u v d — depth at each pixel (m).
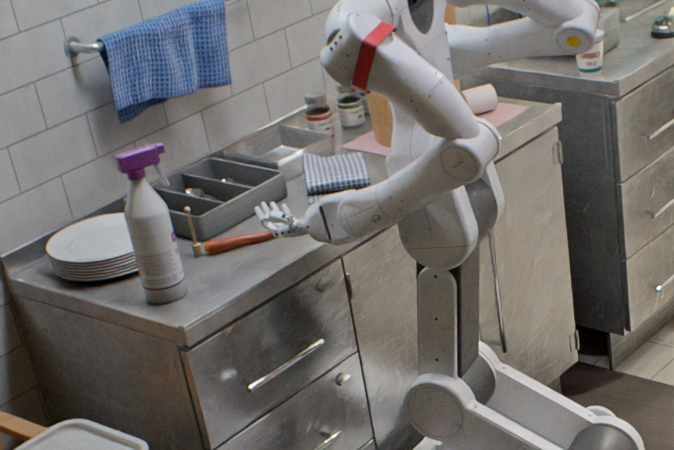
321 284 2.986
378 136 3.411
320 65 3.605
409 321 3.274
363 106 3.599
